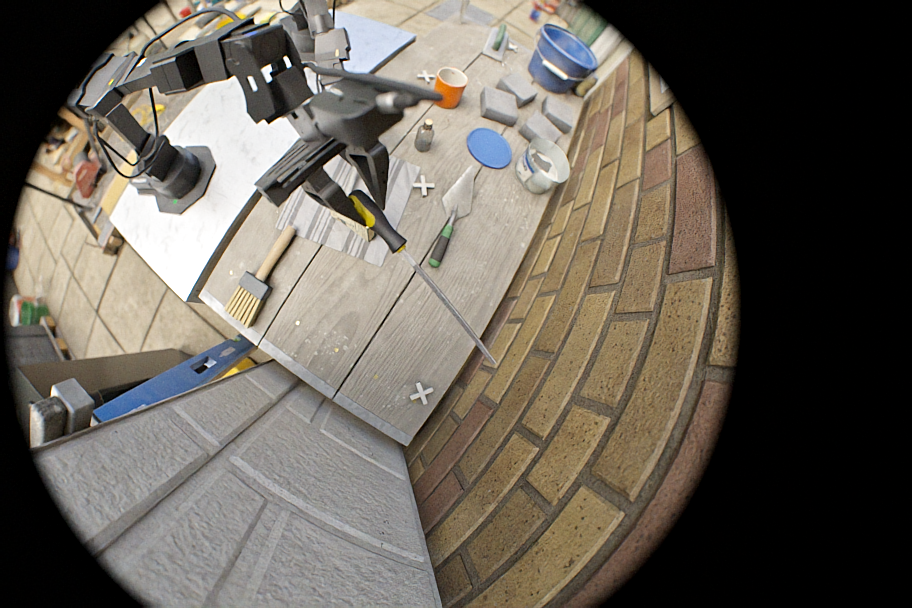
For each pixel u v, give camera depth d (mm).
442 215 592
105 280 1384
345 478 371
